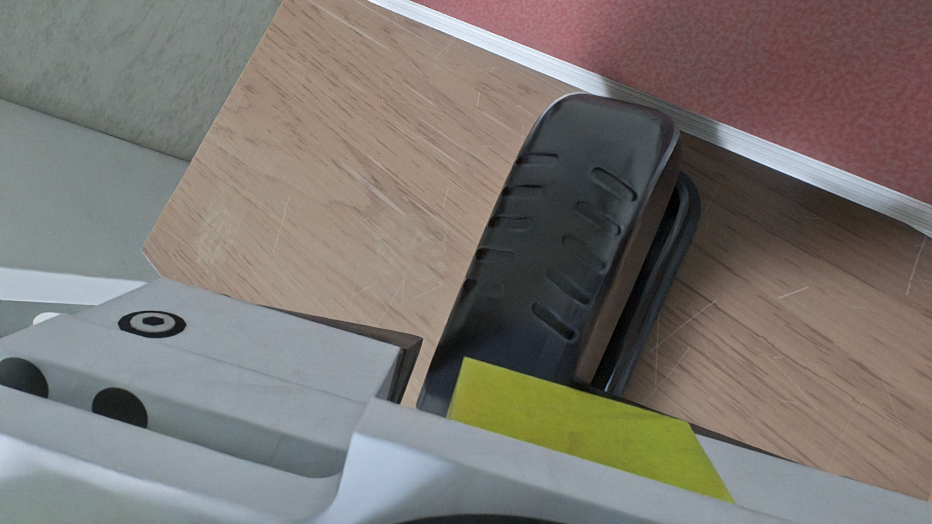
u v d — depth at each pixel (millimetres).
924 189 107
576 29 147
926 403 142
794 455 153
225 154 287
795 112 119
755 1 126
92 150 641
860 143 113
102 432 52
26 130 580
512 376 63
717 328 167
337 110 254
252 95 284
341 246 241
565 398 61
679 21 134
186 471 50
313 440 58
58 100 658
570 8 148
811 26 120
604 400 63
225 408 59
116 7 644
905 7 113
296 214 257
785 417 156
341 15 262
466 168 217
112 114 712
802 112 119
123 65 686
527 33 153
